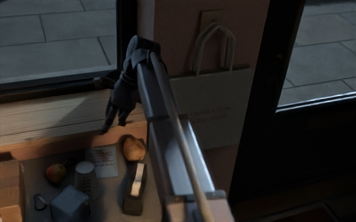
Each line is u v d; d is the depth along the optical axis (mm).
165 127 740
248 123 1710
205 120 1452
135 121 1390
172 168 658
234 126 1525
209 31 1312
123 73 1052
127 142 1370
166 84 790
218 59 1416
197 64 1303
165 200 592
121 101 1054
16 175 1161
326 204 2307
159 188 684
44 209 1208
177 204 588
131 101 1061
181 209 582
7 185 1129
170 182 633
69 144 1401
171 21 1263
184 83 1320
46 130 1320
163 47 1307
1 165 1188
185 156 630
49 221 1175
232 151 1732
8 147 1259
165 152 687
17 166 1189
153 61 860
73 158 1379
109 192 1278
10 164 1194
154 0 1206
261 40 1474
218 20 1300
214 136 1518
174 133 728
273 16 1430
